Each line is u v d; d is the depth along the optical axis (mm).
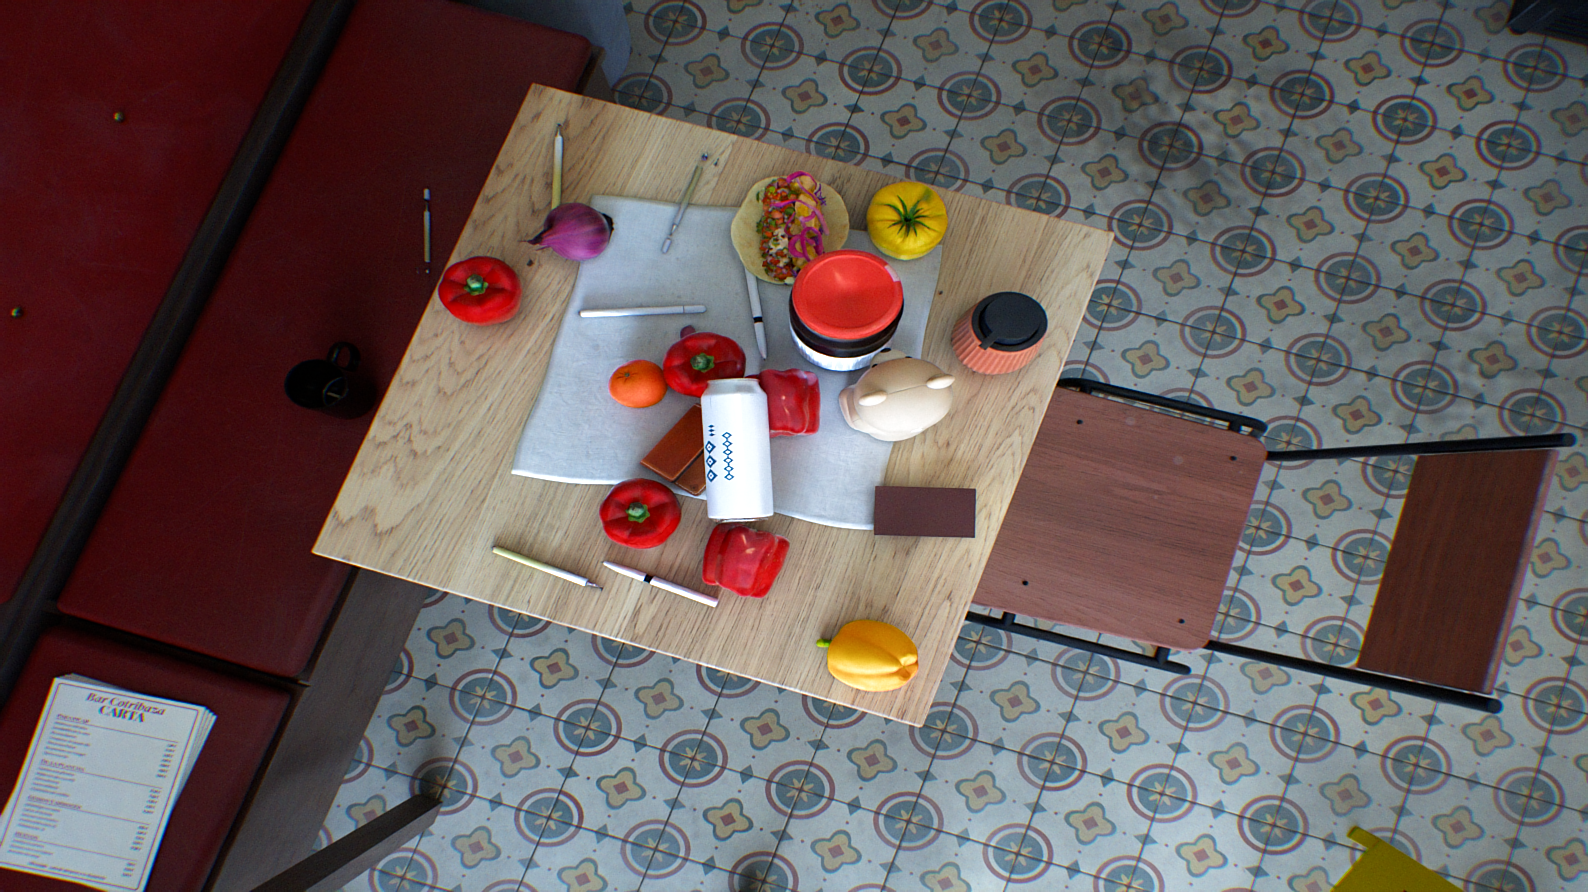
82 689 1324
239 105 1334
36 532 1289
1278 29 1929
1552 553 1792
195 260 1451
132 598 1344
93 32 1083
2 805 1313
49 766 1312
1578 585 1784
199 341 1388
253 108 1362
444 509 1094
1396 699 1765
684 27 1954
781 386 1019
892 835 1752
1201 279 1869
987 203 1127
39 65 1038
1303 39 1926
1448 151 1892
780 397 1017
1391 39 1922
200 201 1335
